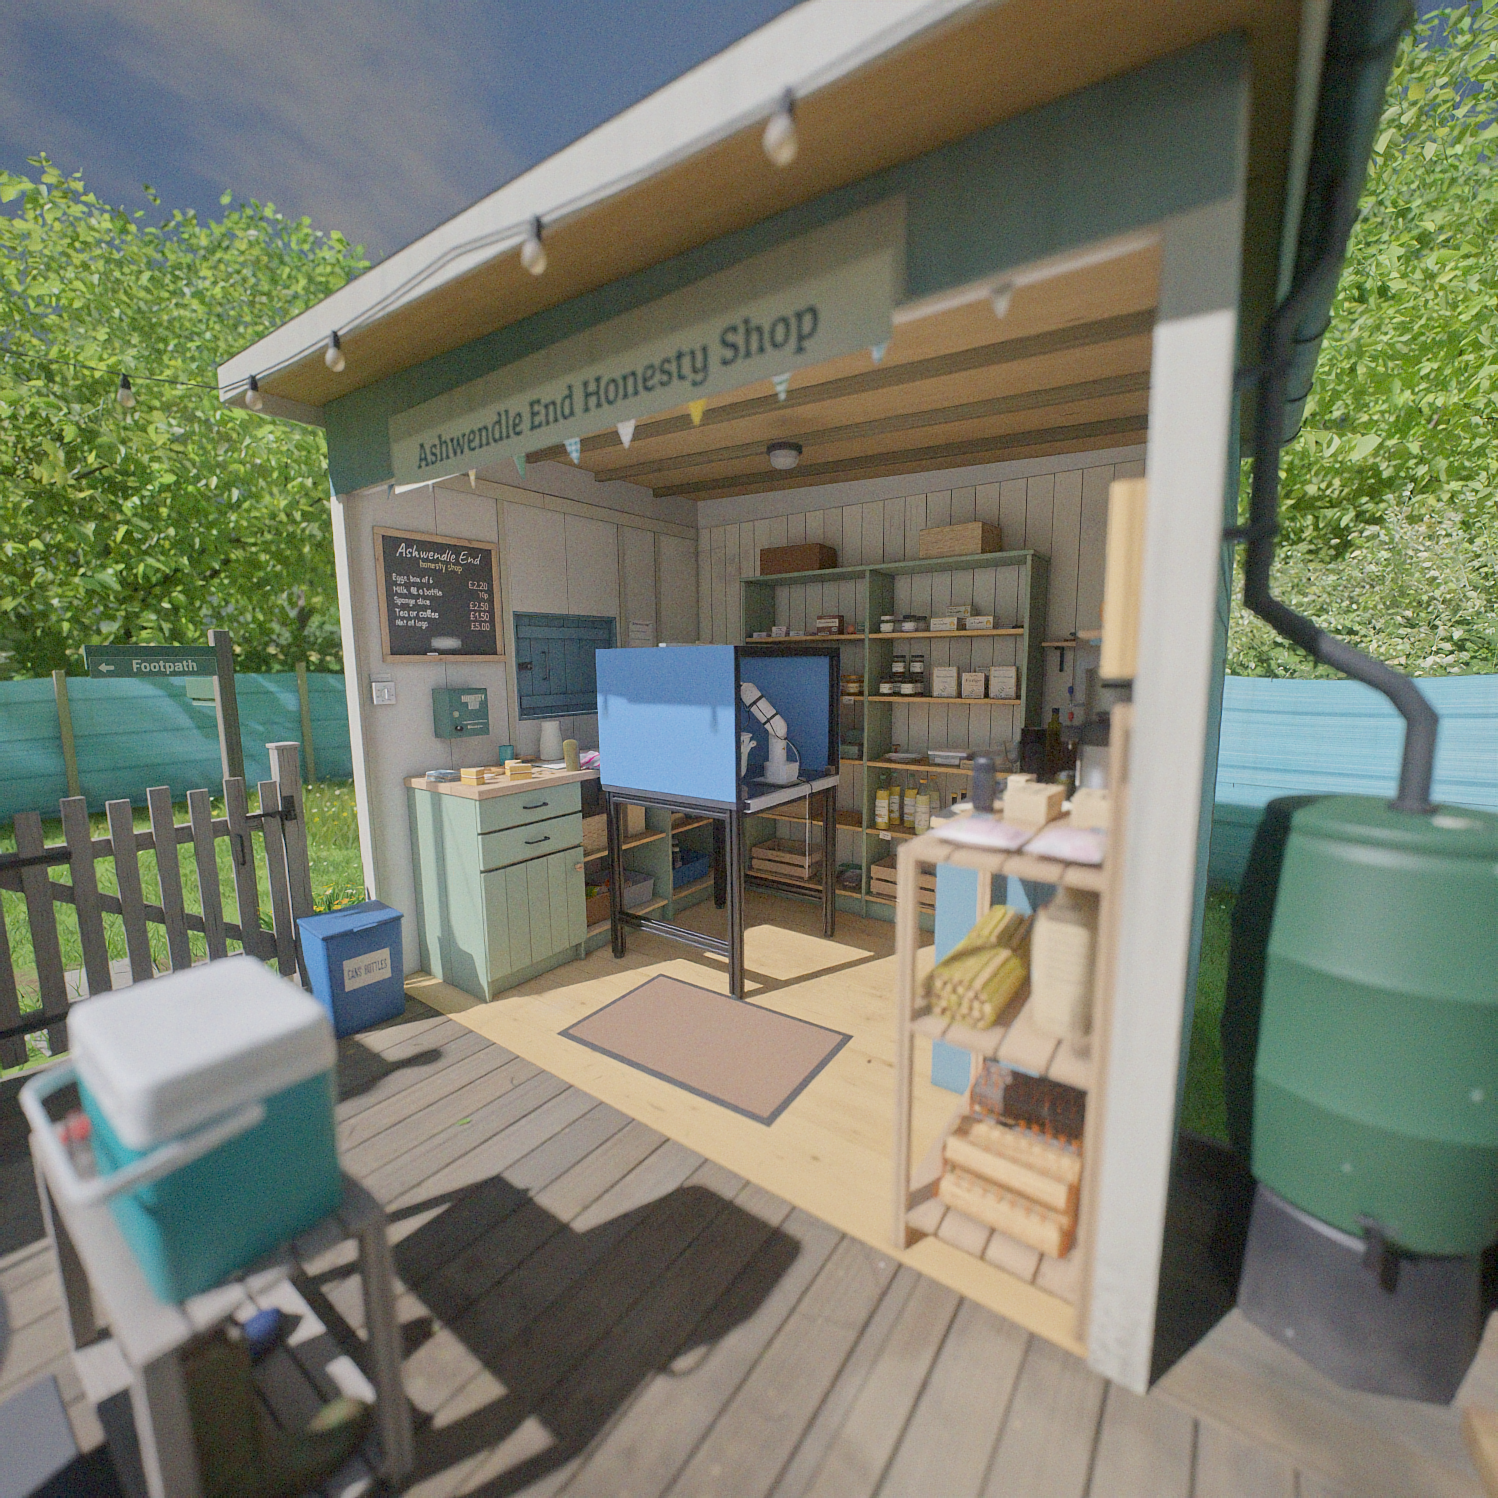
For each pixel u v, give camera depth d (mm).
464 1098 2172
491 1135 1999
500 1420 1235
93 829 7058
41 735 7356
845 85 1094
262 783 2759
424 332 2035
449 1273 1541
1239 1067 1394
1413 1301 1227
